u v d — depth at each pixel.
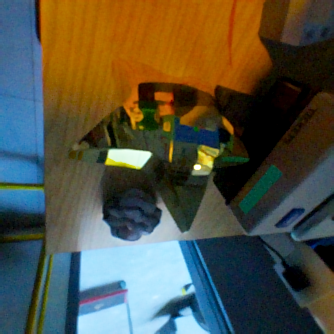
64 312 1.170
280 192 0.199
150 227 0.289
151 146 0.119
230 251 1.764
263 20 0.174
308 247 0.429
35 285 0.737
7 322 1.059
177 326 3.504
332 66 0.236
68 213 0.270
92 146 0.114
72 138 0.200
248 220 0.232
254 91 0.227
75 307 1.194
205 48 0.180
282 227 0.234
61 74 0.161
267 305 1.463
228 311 1.396
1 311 1.084
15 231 1.427
